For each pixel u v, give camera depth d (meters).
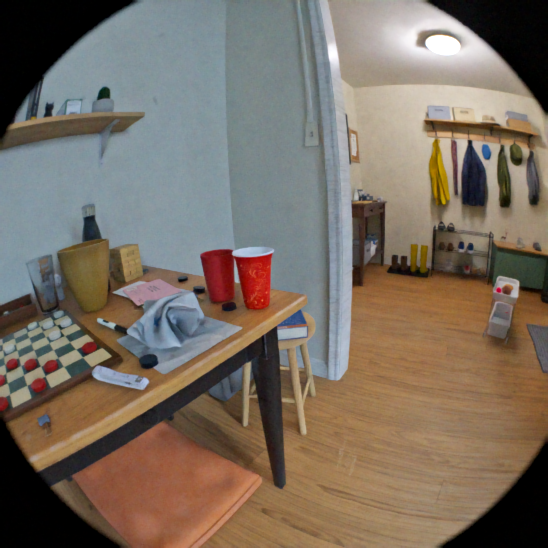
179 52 0.994
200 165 1.292
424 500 0.637
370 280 2.934
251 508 0.718
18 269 0.637
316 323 1.414
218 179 1.407
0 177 0.503
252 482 0.765
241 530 0.621
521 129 1.805
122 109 0.871
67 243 0.809
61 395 0.278
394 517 0.605
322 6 0.869
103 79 0.740
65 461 0.233
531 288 2.251
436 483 0.693
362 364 1.544
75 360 0.353
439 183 2.678
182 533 0.511
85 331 0.453
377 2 1.029
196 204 1.316
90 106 0.743
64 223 0.785
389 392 1.276
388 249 3.440
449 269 2.783
